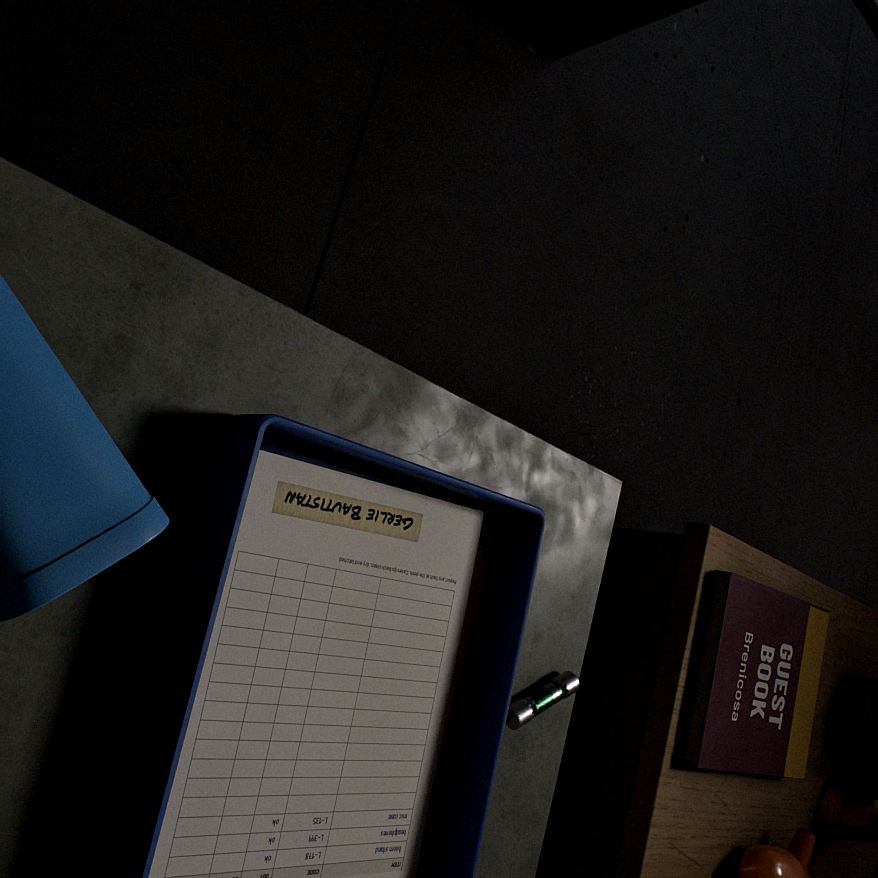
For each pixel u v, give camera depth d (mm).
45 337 326
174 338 359
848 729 854
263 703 381
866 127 2870
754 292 2421
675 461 2185
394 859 432
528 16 1746
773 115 2470
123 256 345
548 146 1850
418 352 1625
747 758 718
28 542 266
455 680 458
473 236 1712
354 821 415
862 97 2846
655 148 2102
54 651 330
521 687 502
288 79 1430
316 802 401
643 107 2067
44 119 1182
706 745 676
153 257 353
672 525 2182
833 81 2708
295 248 1446
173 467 360
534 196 1825
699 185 2230
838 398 2777
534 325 1833
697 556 703
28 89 1168
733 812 737
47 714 329
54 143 1191
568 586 527
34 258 323
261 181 1401
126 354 346
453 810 455
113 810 347
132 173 1263
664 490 2156
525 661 504
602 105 1966
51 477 272
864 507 2921
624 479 2049
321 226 1479
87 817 340
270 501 382
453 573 454
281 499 385
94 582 340
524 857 506
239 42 1371
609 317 1999
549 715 518
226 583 368
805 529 2648
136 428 350
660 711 682
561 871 701
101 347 340
